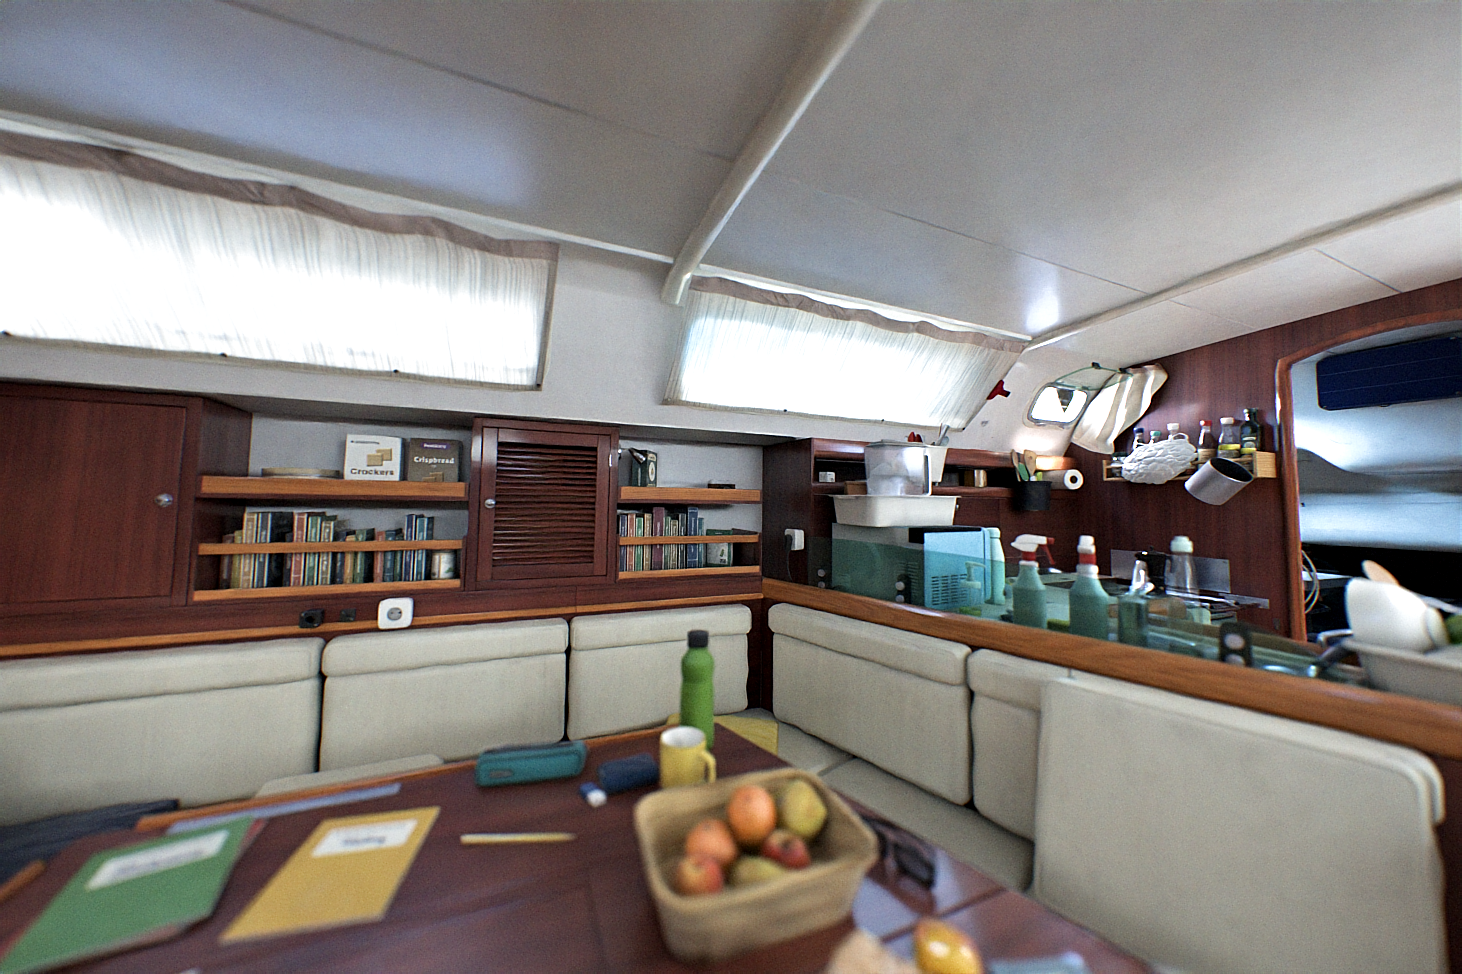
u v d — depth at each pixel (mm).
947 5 727
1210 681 978
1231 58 811
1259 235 1319
